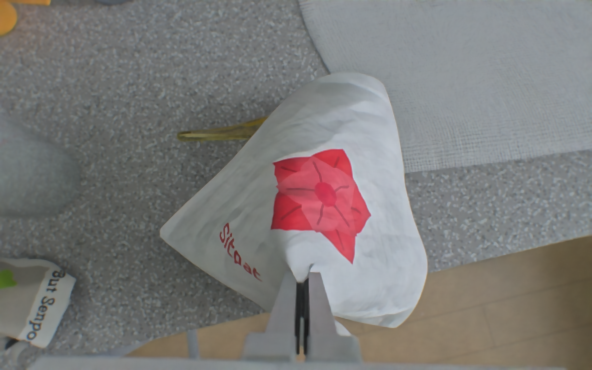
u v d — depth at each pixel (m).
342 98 0.246
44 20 0.367
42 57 0.359
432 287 1.171
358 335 1.151
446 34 0.345
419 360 1.132
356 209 0.205
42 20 0.367
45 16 0.368
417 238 0.290
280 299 0.124
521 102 0.334
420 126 0.328
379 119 0.252
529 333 1.136
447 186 0.322
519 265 1.174
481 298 1.160
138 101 0.347
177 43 0.357
